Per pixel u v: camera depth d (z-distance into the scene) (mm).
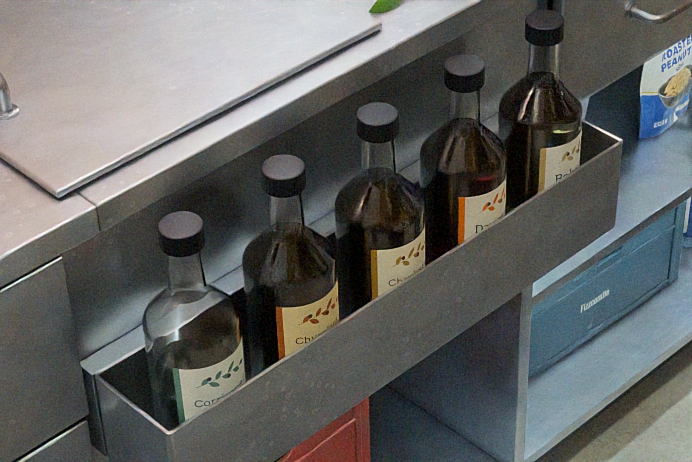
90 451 1535
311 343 1507
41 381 1448
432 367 2222
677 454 2369
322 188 1637
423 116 1703
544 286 2049
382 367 1607
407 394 2300
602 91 2387
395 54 1596
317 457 2003
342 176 1651
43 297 1404
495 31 1726
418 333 1625
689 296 2459
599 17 1820
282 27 1602
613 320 2416
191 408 1465
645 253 2390
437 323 1642
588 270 2309
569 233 1747
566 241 1750
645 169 2235
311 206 1637
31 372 1434
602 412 2438
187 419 1434
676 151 2266
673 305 2445
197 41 1586
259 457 1528
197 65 1553
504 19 1728
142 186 1430
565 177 1694
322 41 1580
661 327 2407
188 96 1512
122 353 1504
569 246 1759
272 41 1583
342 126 1617
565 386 2315
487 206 1635
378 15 1761
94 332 1496
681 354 2534
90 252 1447
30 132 1473
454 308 1652
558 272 2069
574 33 1799
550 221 1709
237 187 1547
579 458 2369
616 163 1752
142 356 1513
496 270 1676
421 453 2221
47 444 1491
